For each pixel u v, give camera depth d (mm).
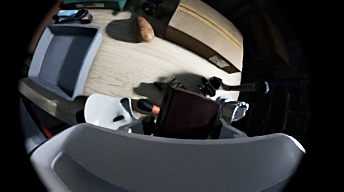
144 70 267
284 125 725
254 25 452
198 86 288
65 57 192
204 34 233
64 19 148
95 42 190
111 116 241
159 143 52
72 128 57
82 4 153
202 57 309
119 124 256
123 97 245
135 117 251
